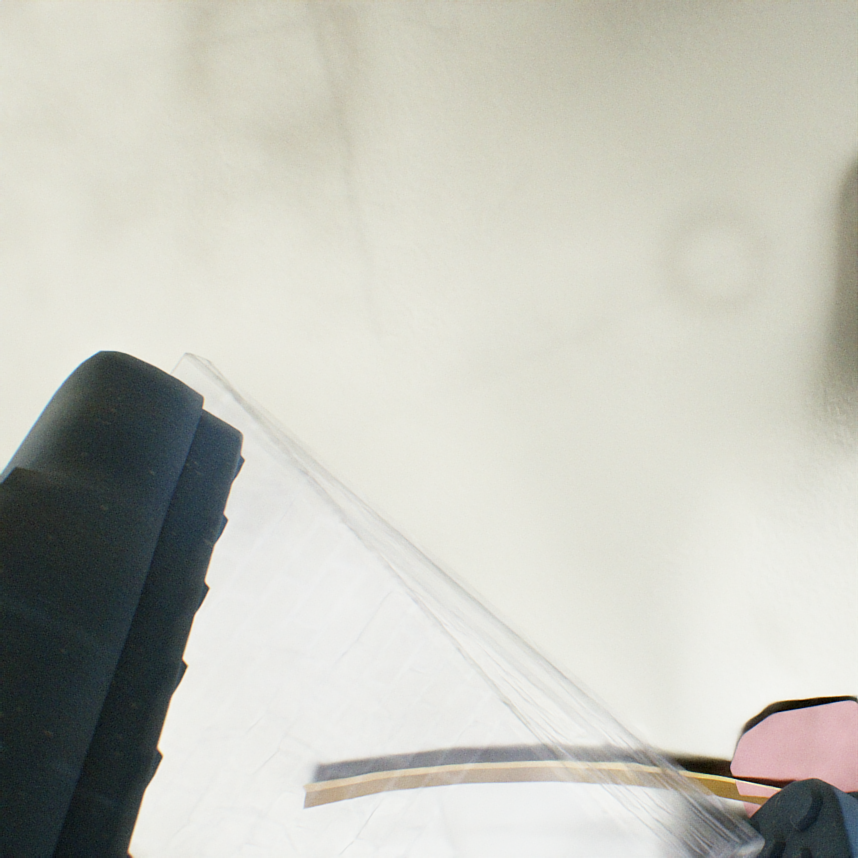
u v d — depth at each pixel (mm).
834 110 188
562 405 197
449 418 198
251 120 193
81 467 110
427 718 205
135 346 199
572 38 189
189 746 208
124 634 98
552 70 190
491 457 198
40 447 114
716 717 202
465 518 200
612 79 189
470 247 194
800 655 200
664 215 192
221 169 195
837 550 197
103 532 104
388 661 204
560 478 198
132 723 94
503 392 197
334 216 195
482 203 193
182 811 210
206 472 119
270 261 196
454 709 205
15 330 200
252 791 208
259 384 199
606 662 202
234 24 191
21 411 202
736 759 201
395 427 199
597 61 189
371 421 199
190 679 206
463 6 189
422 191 193
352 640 204
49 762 86
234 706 207
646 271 193
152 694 97
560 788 205
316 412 199
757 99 189
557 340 195
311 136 193
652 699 202
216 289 197
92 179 196
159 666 99
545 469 198
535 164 192
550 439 198
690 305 193
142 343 199
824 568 198
